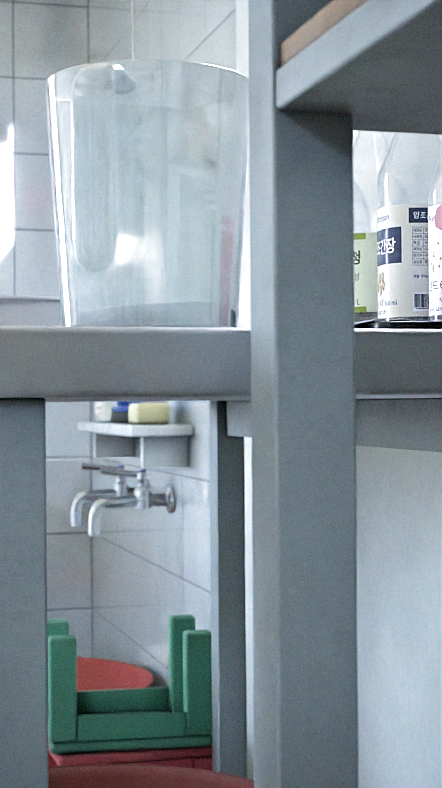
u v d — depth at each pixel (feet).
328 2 1.971
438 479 4.912
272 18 1.951
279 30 1.950
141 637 9.841
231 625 6.968
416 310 4.313
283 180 1.949
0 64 11.632
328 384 1.964
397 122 2.042
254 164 2.035
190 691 7.352
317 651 1.955
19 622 2.222
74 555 11.758
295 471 1.949
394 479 5.305
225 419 6.972
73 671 7.238
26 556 2.226
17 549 2.222
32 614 2.227
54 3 11.763
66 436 11.750
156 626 9.366
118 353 2.204
